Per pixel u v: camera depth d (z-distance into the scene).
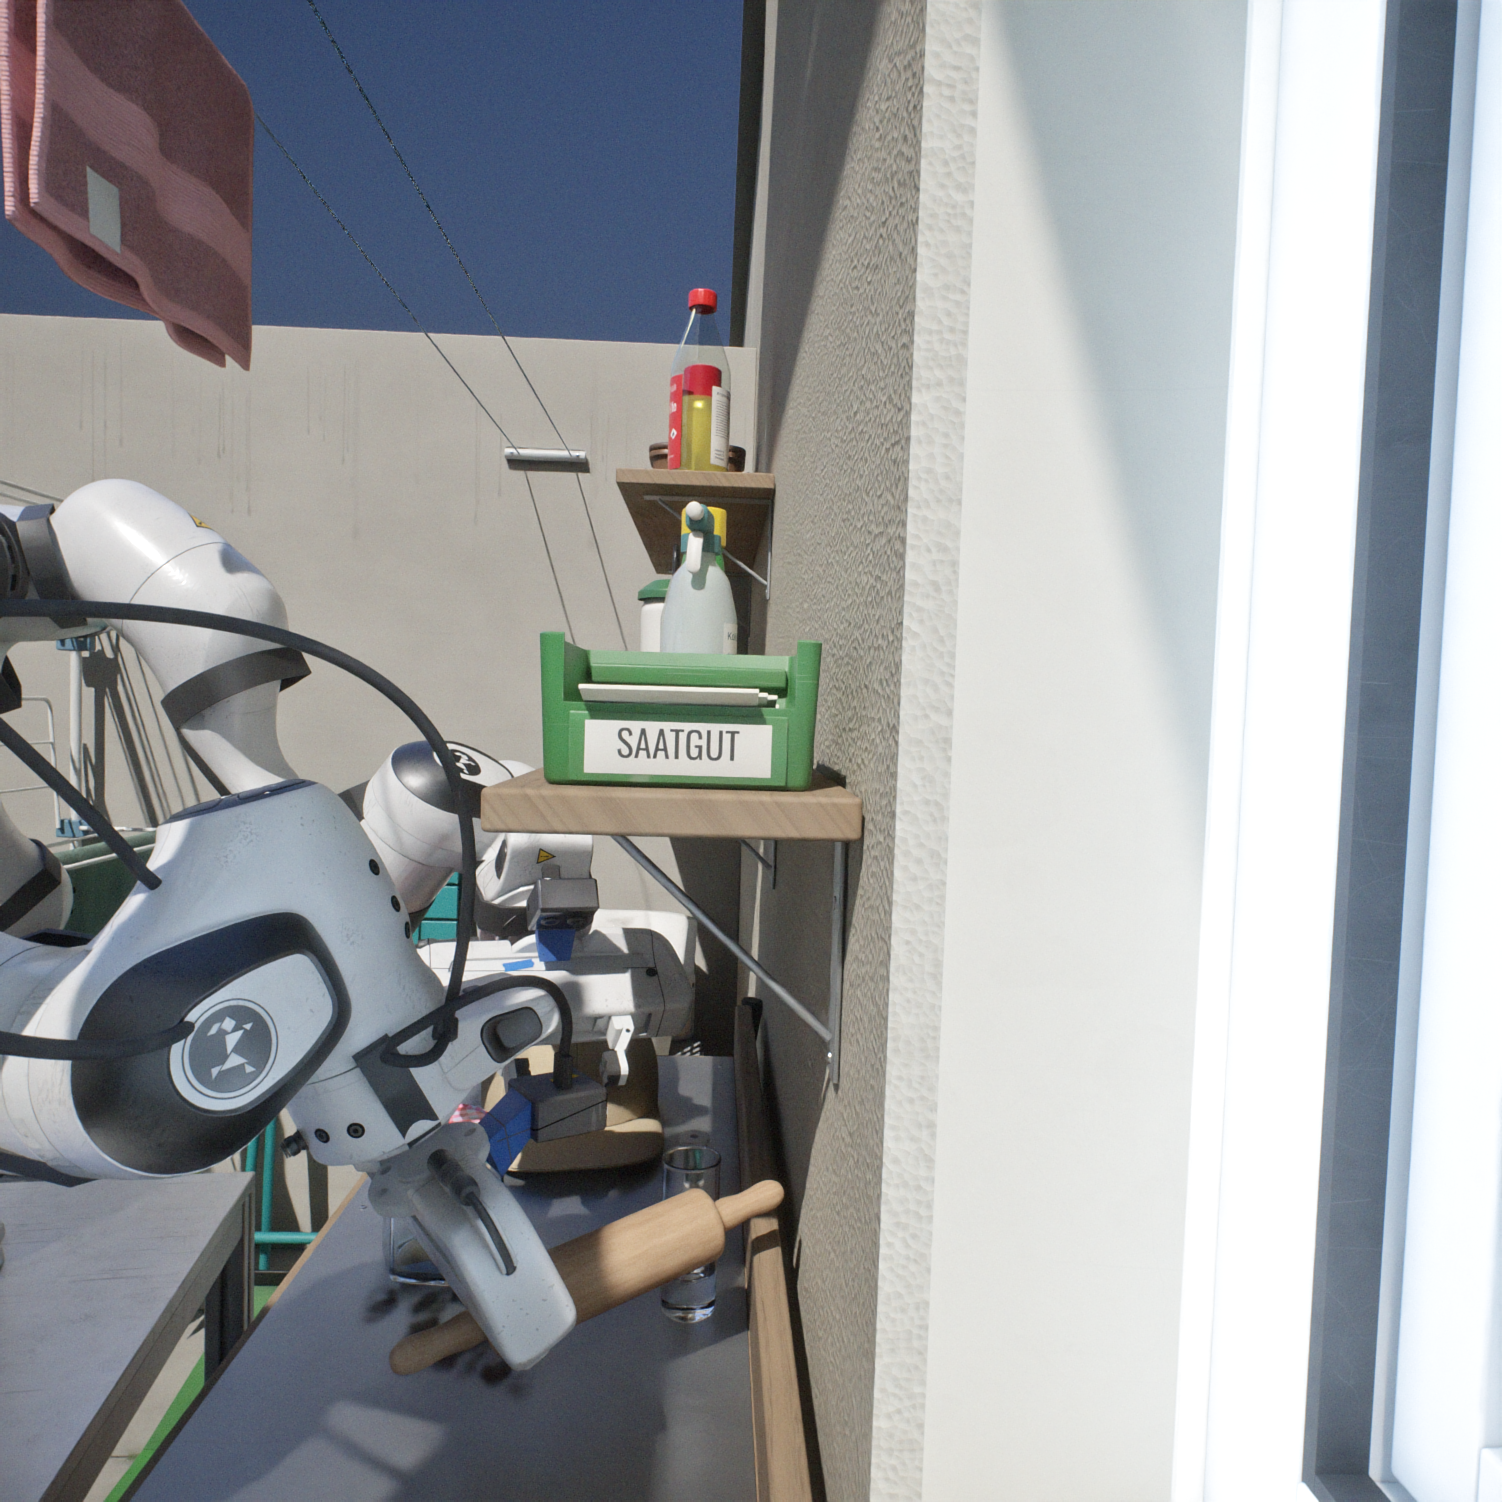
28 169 0.647
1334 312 0.339
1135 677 0.388
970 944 0.390
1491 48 0.305
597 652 0.625
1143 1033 0.394
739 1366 0.641
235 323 0.873
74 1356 0.828
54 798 2.142
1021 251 0.379
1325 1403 0.333
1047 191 0.378
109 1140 0.373
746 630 2.254
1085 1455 0.401
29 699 2.067
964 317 0.379
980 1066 0.392
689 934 1.969
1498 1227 0.291
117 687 2.209
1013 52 0.375
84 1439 0.743
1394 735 0.324
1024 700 0.386
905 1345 0.396
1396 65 0.314
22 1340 0.846
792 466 1.007
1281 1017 0.358
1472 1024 0.301
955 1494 0.400
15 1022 0.395
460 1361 0.637
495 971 0.731
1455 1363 0.304
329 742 2.231
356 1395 0.603
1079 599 0.385
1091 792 0.389
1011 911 0.390
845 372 0.591
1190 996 0.394
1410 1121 0.337
